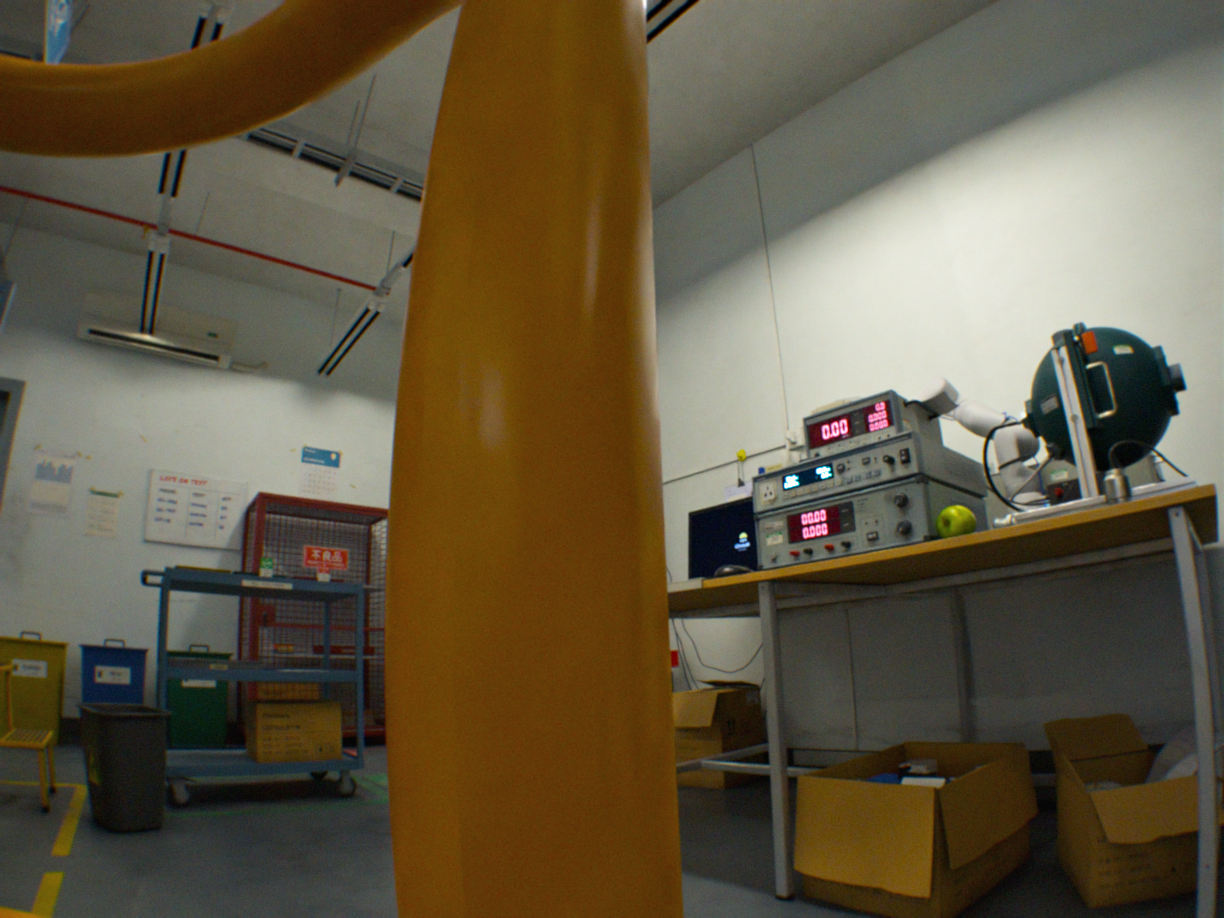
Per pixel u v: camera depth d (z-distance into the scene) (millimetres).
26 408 2938
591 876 131
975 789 1175
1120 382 1068
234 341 4054
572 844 132
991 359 2305
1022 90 2277
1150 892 929
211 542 3702
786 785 1345
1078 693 1905
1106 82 2013
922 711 2302
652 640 161
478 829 129
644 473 171
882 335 2668
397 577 152
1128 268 1947
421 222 183
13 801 1418
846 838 1213
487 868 127
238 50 350
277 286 4286
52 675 2523
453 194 172
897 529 1278
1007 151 2317
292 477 4213
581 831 133
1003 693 2093
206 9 1523
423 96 2840
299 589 2308
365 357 4802
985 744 1448
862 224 2806
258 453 4063
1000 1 2360
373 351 4861
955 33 2525
